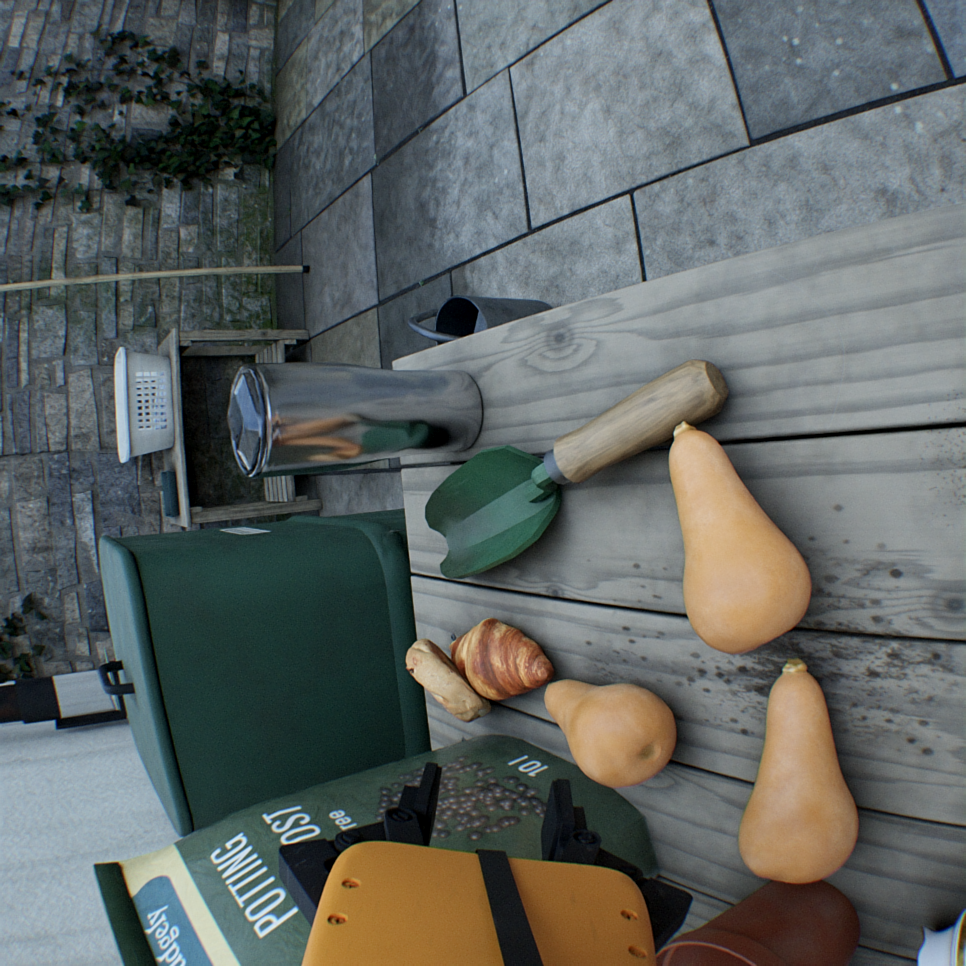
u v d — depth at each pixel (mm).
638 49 1360
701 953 315
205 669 642
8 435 2479
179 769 612
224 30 3087
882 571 288
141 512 2847
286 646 700
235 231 3158
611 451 386
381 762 763
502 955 130
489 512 533
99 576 2706
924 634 268
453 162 1983
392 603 780
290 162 3064
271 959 284
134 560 642
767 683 345
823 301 305
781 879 268
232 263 3152
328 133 2701
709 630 302
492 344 525
